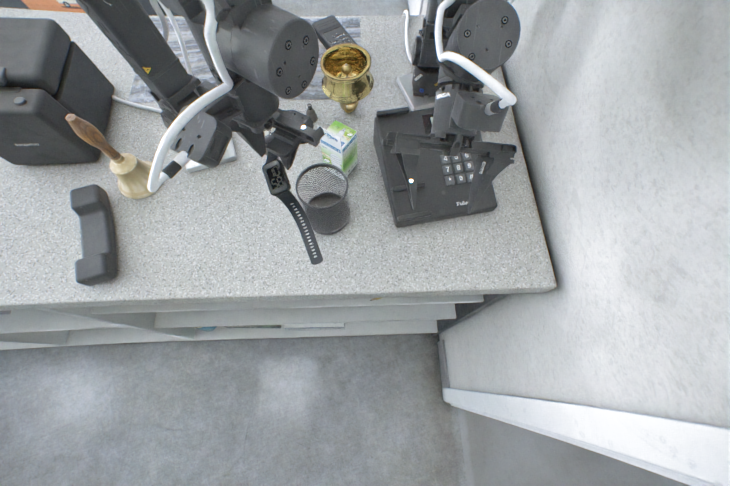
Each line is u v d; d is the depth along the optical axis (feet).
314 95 2.295
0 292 1.769
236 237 1.898
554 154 1.876
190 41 2.476
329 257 1.859
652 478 4.162
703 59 1.106
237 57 0.867
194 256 1.853
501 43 1.050
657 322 1.272
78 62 1.988
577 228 1.699
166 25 1.476
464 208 1.906
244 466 4.135
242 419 4.326
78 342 4.293
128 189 1.947
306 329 4.312
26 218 1.927
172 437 4.244
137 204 1.970
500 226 1.942
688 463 1.159
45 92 1.754
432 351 4.669
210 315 3.519
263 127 1.189
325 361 4.604
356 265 1.844
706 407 1.124
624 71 1.396
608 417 1.488
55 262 1.831
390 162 1.903
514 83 2.317
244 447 4.210
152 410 4.355
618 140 1.427
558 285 1.874
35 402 4.392
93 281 1.703
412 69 2.402
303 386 4.482
